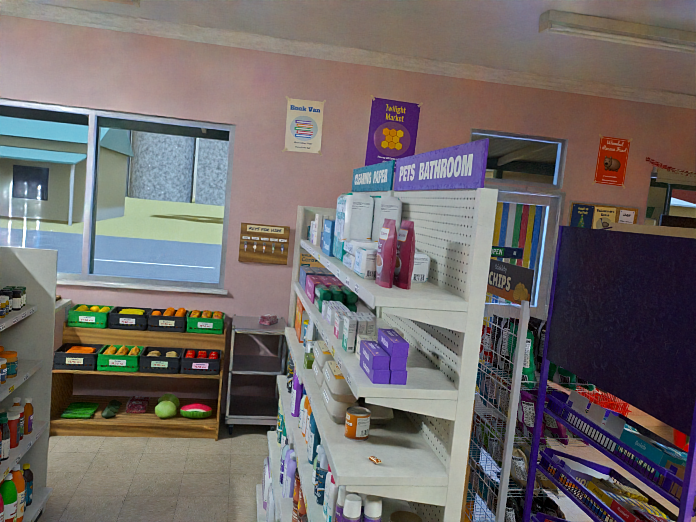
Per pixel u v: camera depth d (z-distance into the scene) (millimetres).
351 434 1811
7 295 2966
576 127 5327
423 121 5086
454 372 1671
